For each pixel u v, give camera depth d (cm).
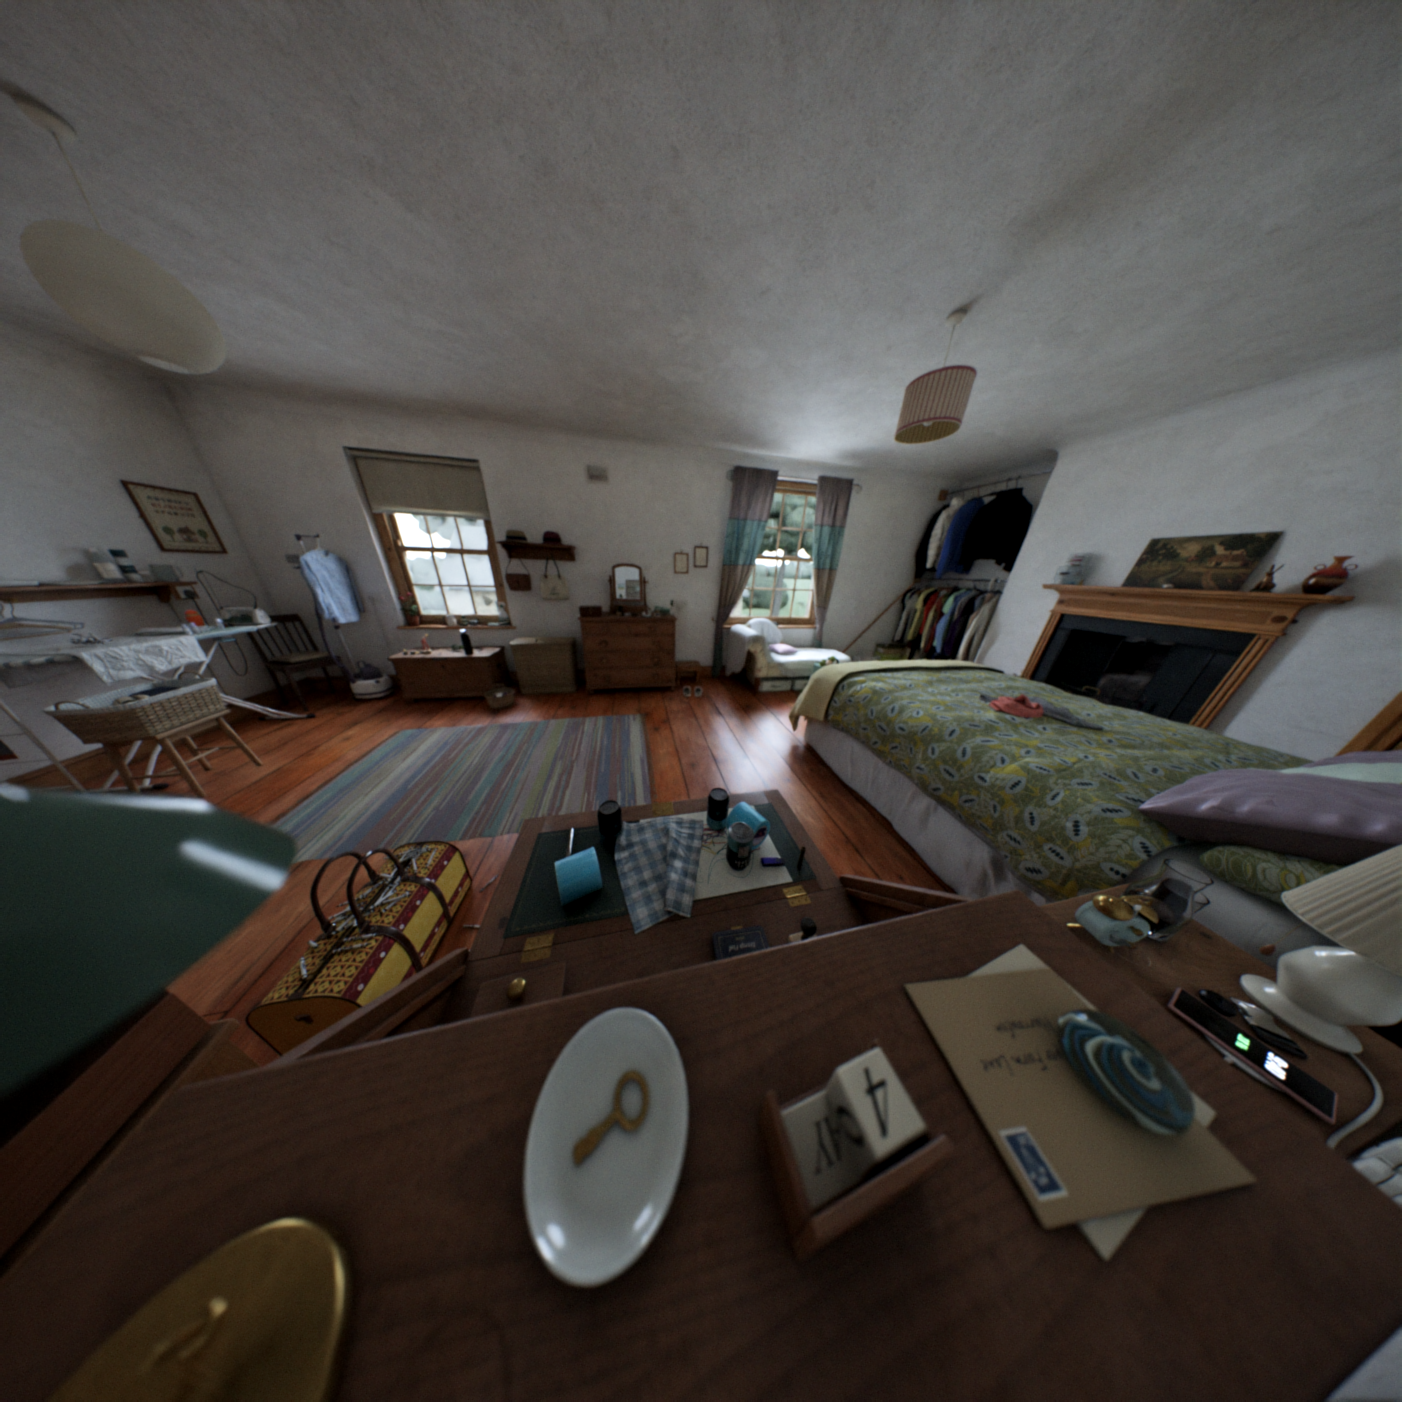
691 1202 18.4
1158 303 135.2
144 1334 14.2
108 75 81.7
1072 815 103.4
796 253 120.2
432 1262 16.6
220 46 76.3
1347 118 80.7
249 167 100.1
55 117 89.2
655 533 340.8
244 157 97.6
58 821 9.9
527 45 74.4
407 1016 37.7
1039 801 111.6
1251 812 77.0
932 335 157.9
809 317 149.8
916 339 160.9
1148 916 64.0
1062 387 195.4
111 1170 18.7
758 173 96.5
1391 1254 17.7
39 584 175.4
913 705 171.6
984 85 77.7
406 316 159.0
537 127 88.3
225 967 108.0
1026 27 69.4
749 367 188.1
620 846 72.7
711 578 372.5
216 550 257.0
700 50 74.1
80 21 73.5
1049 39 70.8
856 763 205.9
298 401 247.2
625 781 209.2
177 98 85.4
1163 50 71.6
